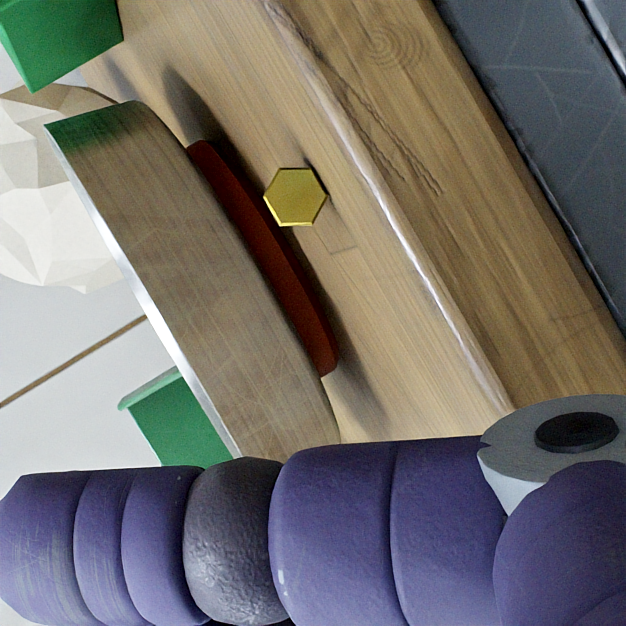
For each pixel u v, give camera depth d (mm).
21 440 844
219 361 392
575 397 122
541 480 109
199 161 435
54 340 848
